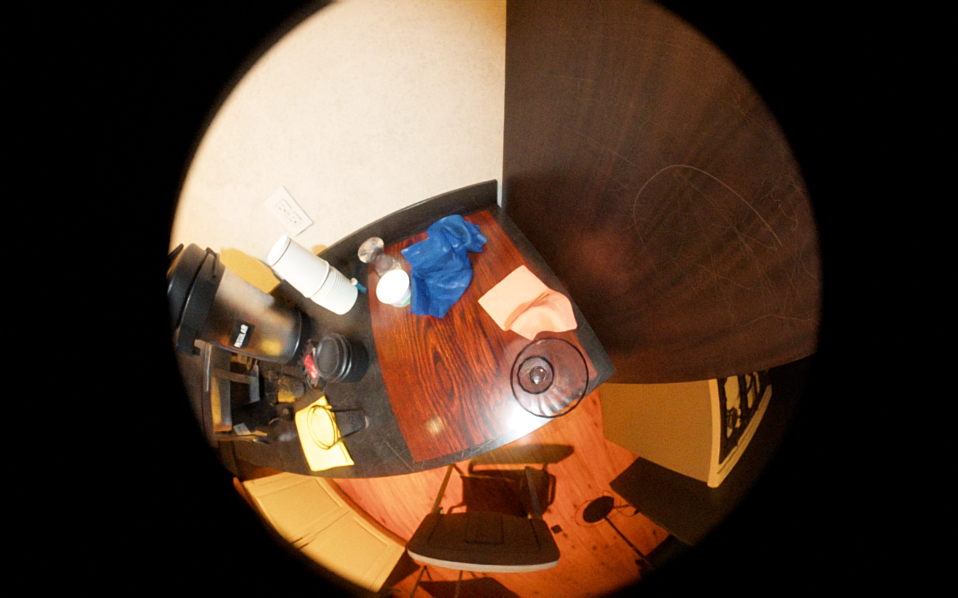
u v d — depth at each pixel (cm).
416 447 19.7
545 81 13.8
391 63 9.7
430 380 25.7
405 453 18.9
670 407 36.9
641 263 17.4
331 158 17.8
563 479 65.6
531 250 39.0
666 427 35.1
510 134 28.7
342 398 22.2
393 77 12.1
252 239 14.2
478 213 45.5
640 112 8.0
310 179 17.7
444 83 16.8
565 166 21.8
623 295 22.2
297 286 19.0
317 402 19.9
